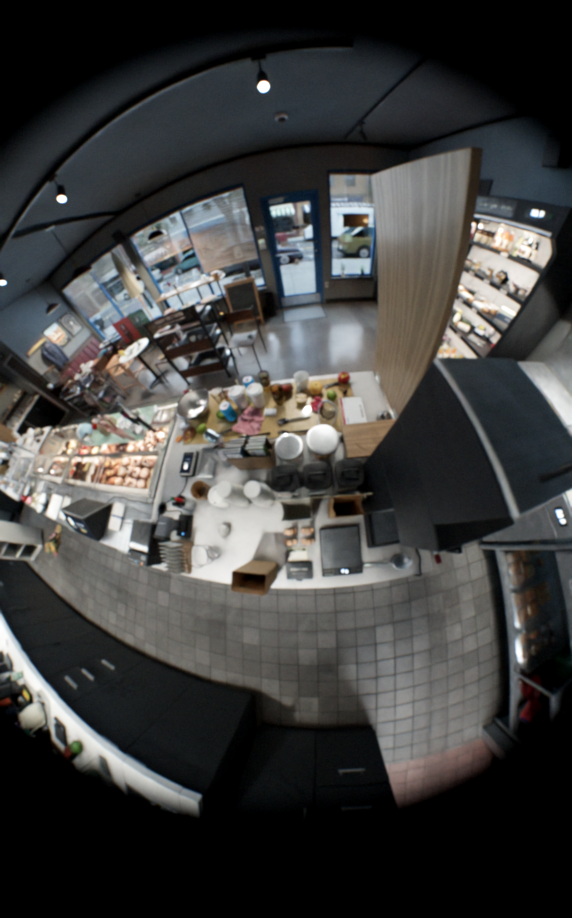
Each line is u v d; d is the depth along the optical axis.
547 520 0.451
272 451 0.799
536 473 0.103
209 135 0.637
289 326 3.109
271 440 0.857
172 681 0.615
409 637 0.769
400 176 0.201
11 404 2.085
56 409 3.097
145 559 0.553
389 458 0.412
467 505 0.164
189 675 0.749
